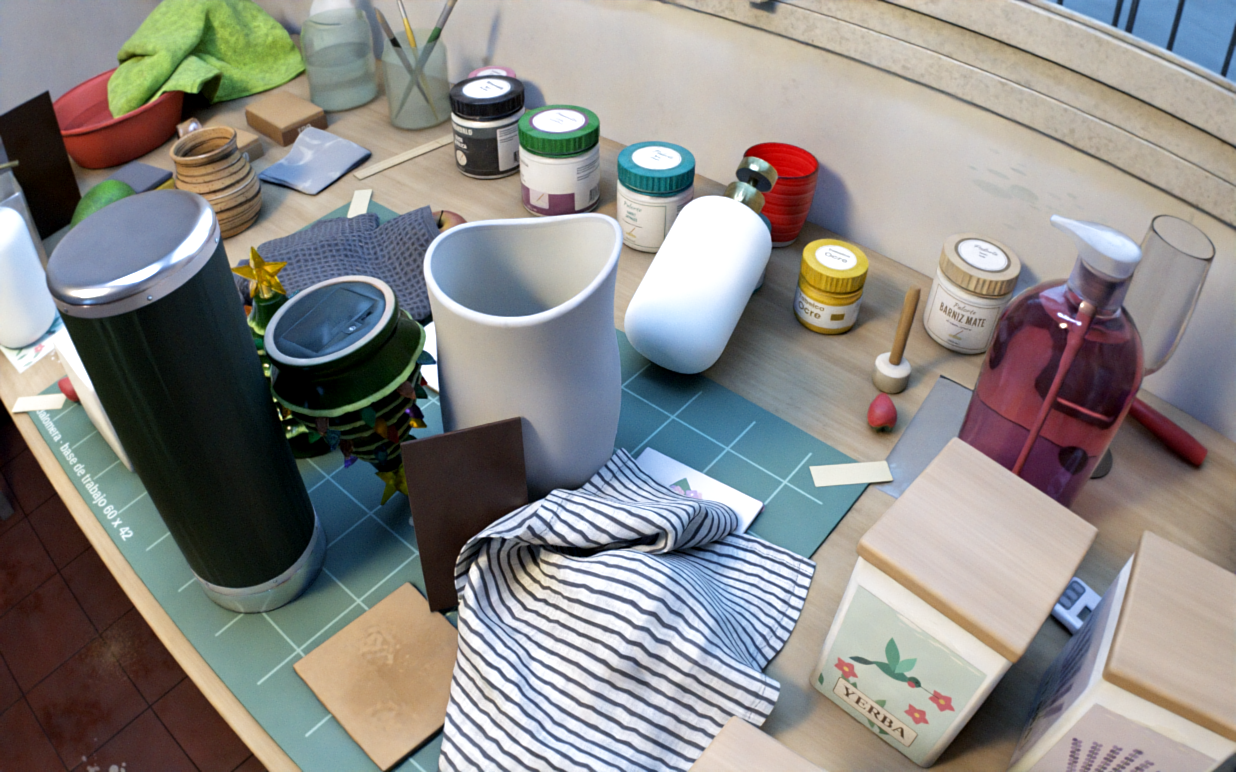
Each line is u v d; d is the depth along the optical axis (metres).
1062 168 0.660
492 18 1.010
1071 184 0.662
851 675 0.464
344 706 0.479
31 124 0.779
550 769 0.435
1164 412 0.674
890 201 0.804
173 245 0.365
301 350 0.468
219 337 0.403
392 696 0.485
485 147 0.882
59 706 1.237
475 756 0.444
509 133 0.881
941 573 0.386
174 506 0.450
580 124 0.809
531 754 0.437
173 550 0.560
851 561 0.569
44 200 0.838
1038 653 0.512
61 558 1.461
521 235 0.534
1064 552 0.392
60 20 1.398
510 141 0.888
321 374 0.461
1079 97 0.602
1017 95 0.640
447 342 0.488
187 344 0.385
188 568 0.550
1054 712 0.413
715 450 0.636
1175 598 0.369
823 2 0.711
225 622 0.521
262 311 0.560
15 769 1.137
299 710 0.481
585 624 0.468
